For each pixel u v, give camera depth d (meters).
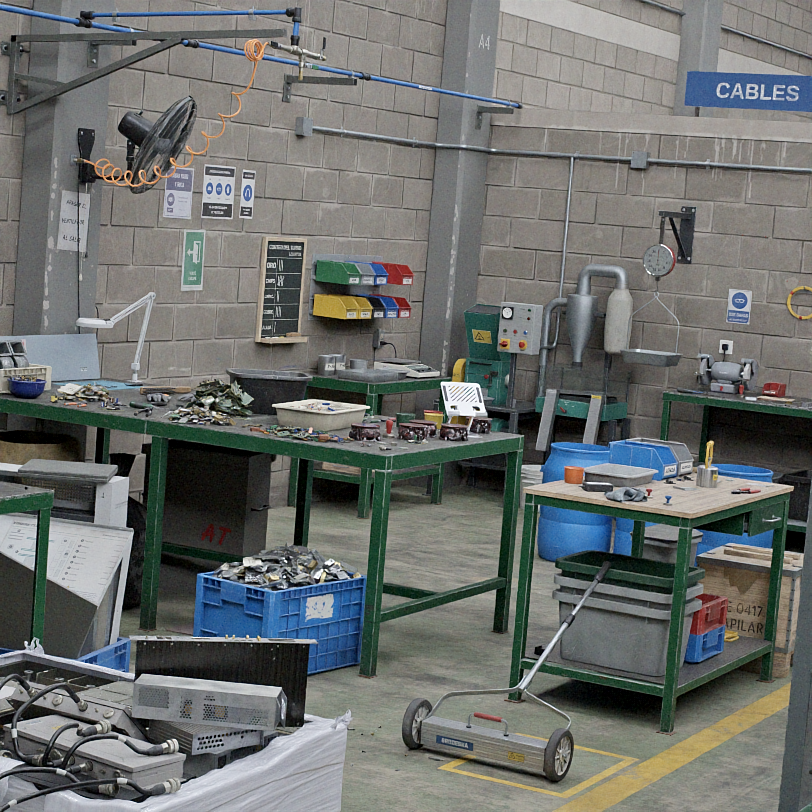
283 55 11.255
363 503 11.590
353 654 7.886
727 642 8.078
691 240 12.496
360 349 12.407
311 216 11.714
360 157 12.126
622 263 12.744
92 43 9.409
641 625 7.349
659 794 6.443
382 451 7.719
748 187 12.308
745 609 8.336
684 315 12.556
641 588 7.341
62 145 9.320
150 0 10.124
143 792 4.482
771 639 8.167
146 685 4.864
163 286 10.509
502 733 6.615
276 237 11.366
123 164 10.085
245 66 10.932
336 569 7.795
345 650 7.841
